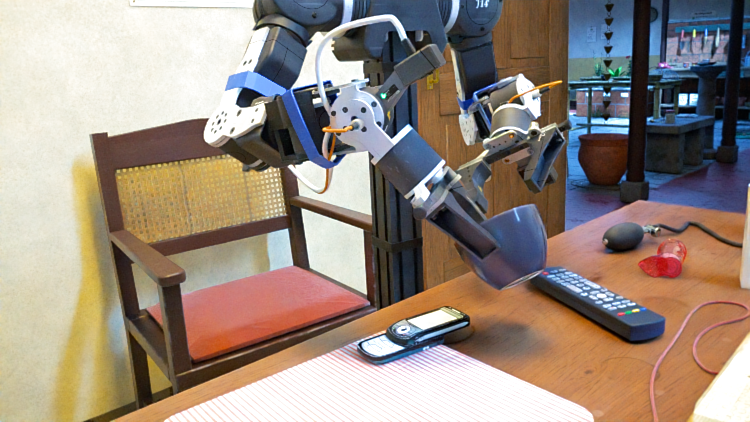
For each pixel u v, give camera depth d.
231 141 0.737
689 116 5.496
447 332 0.680
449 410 0.551
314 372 0.634
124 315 1.607
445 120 2.436
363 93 0.591
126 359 1.805
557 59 2.898
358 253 2.398
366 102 0.593
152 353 1.413
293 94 0.643
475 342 0.686
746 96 8.930
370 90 0.612
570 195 4.657
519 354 0.653
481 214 0.644
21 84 1.513
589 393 0.569
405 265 0.986
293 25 0.792
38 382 1.639
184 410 0.577
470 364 0.633
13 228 1.546
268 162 0.737
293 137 0.667
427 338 0.666
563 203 3.180
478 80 1.022
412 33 0.916
